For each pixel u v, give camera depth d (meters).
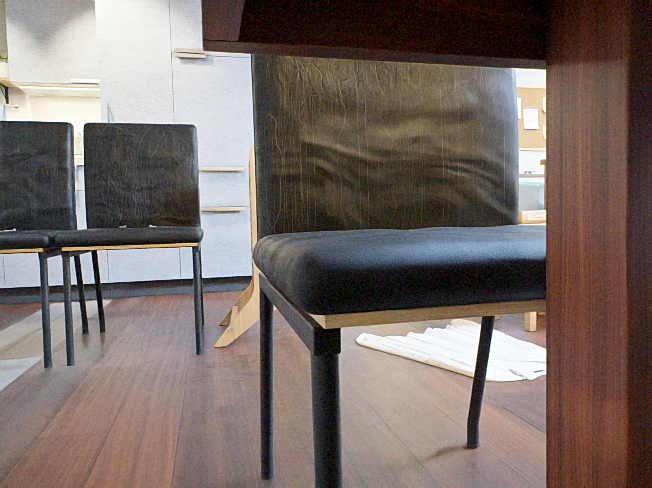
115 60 3.124
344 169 0.779
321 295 0.378
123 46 3.131
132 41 3.143
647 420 0.326
